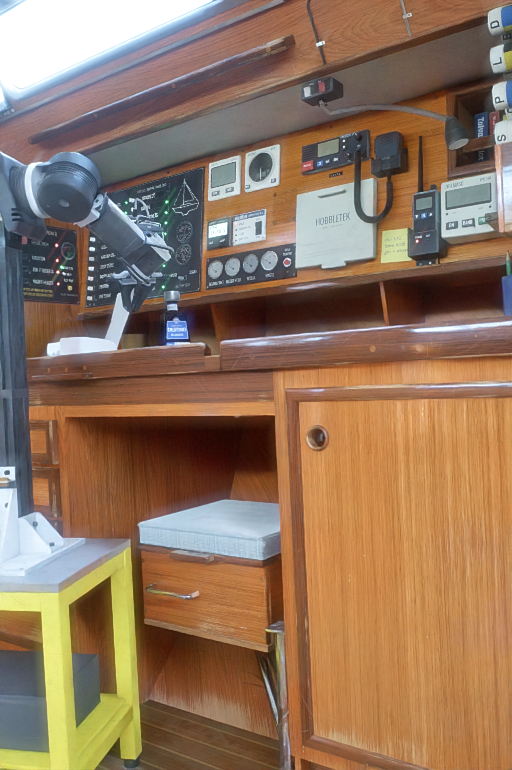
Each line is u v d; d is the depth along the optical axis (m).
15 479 1.311
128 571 1.432
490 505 0.999
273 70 1.473
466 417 1.016
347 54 1.380
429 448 1.051
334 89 1.453
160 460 1.806
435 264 1.504
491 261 1.431
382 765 1.105
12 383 1.315
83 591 1.232
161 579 1.482
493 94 1.152
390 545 1.093
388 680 1.102
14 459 1.311
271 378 1.231
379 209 1.605
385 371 1.103
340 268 1.653
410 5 1.275
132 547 1.714
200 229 1.921
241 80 1.521
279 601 1.362
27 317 2.036
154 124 1.692
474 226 1.411
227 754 1.465
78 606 1.572
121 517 1.689
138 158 1.936
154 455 1.789
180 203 1.975
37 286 2.065
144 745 1.517
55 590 1.141
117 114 1.732
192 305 1.913
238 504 1.677
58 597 1.141
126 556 1.426
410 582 1.075
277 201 1.779
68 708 1.152
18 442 1.334
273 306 2.101
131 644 1.428
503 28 1.148
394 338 1.071
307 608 1.185
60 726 1.144
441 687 1.051
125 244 1.379
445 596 1.043
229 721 1.592
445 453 1.036
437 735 1.056
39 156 1.939
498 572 0.995
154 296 2.002
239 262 1.823
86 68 1.694
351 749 1.139
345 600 1.143
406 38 1.309
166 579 1.474
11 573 1.200
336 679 1.158
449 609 1.040
